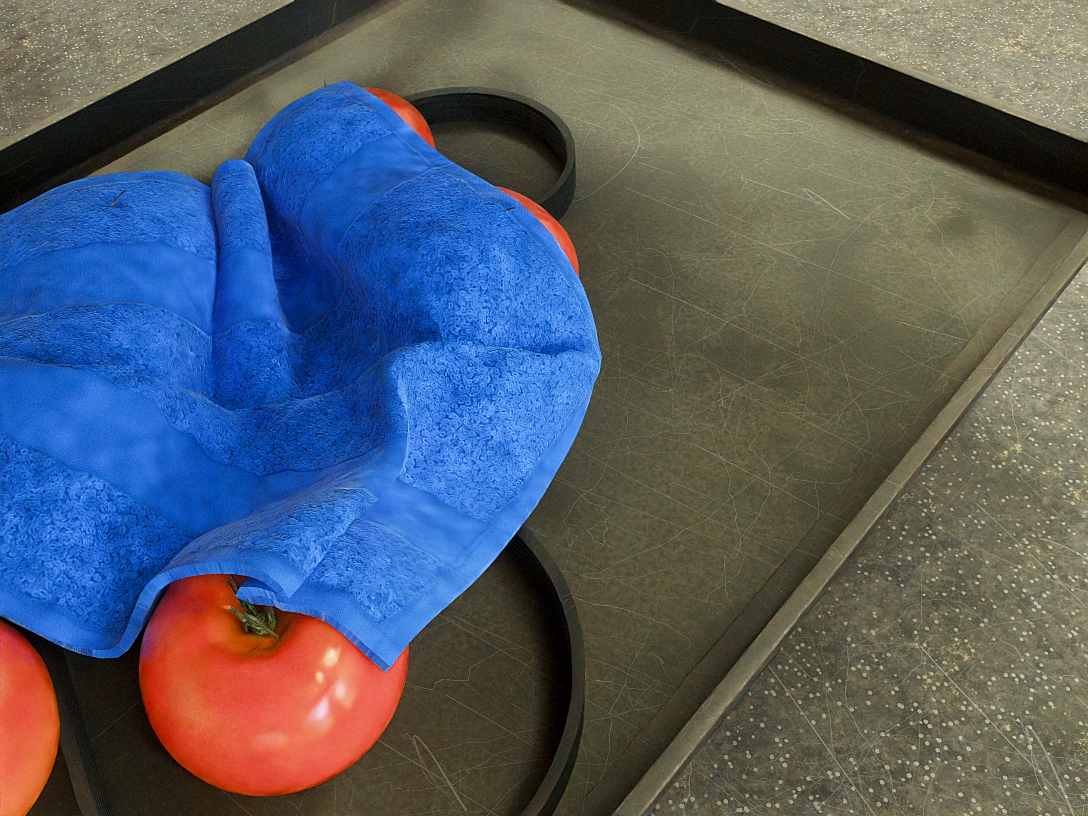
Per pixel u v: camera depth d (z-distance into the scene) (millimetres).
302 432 413
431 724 371
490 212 441
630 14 684
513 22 688
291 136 487
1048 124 541
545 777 338
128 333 409
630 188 570
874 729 505
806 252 532
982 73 876
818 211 553
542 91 634
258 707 305
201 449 401
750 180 572
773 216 551
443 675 384
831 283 516
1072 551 568
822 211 553
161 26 960
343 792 356
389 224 442
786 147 591
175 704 313
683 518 427
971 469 606
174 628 324
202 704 309
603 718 371
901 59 893
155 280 432
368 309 456
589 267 528
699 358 485
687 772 493
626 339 494
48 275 424
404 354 403
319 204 467
